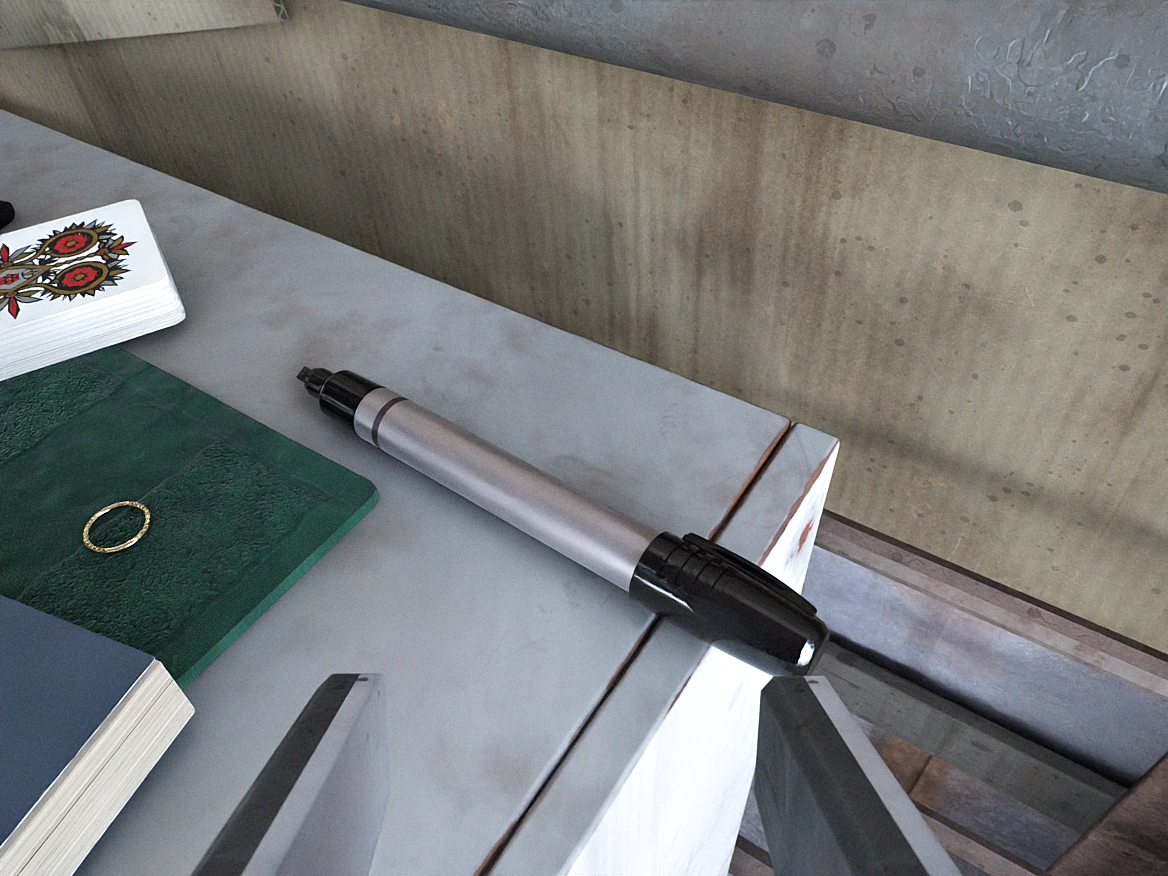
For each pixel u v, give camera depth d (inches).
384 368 10.50
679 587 7.39
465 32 14.22
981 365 12.71
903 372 13.55
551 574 8.31
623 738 7.15
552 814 6.75
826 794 3.71
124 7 18.49
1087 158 7.90
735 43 8.99
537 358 10.52
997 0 7.78
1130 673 10.83
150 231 11.32
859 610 21.15
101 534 8.64
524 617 7.99
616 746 7.10
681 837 10.77
